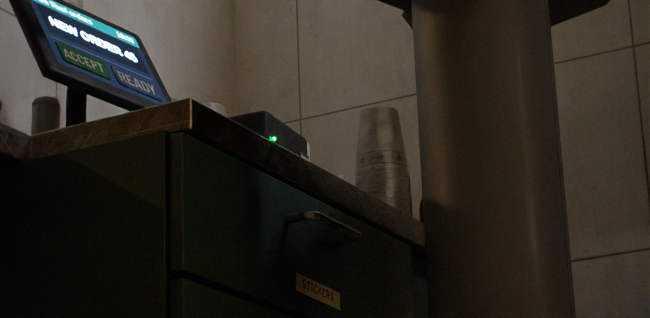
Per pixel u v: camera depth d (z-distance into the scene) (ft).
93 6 8.661
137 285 5.386
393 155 8.379
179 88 9.308
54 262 5.593
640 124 8.527
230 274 5.586
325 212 6.335
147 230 5.428
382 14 9.538
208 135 5.628
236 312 5.574
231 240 5.635
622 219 8.432
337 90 9.550
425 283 7.265
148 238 5.417
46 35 6.263
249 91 9.872
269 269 5.842
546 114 5.333
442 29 5.411
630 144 8.525
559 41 8.902
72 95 6.530
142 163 5.518
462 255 5.139
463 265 5.127
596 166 8.588
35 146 5.868
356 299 6.438
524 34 5.376
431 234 5.280
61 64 6.190
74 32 6.487
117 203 5.524
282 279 5.916
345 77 9.547
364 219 6.674
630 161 8.498
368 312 6.515
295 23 9.839
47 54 6.154
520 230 5.125
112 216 5.520
